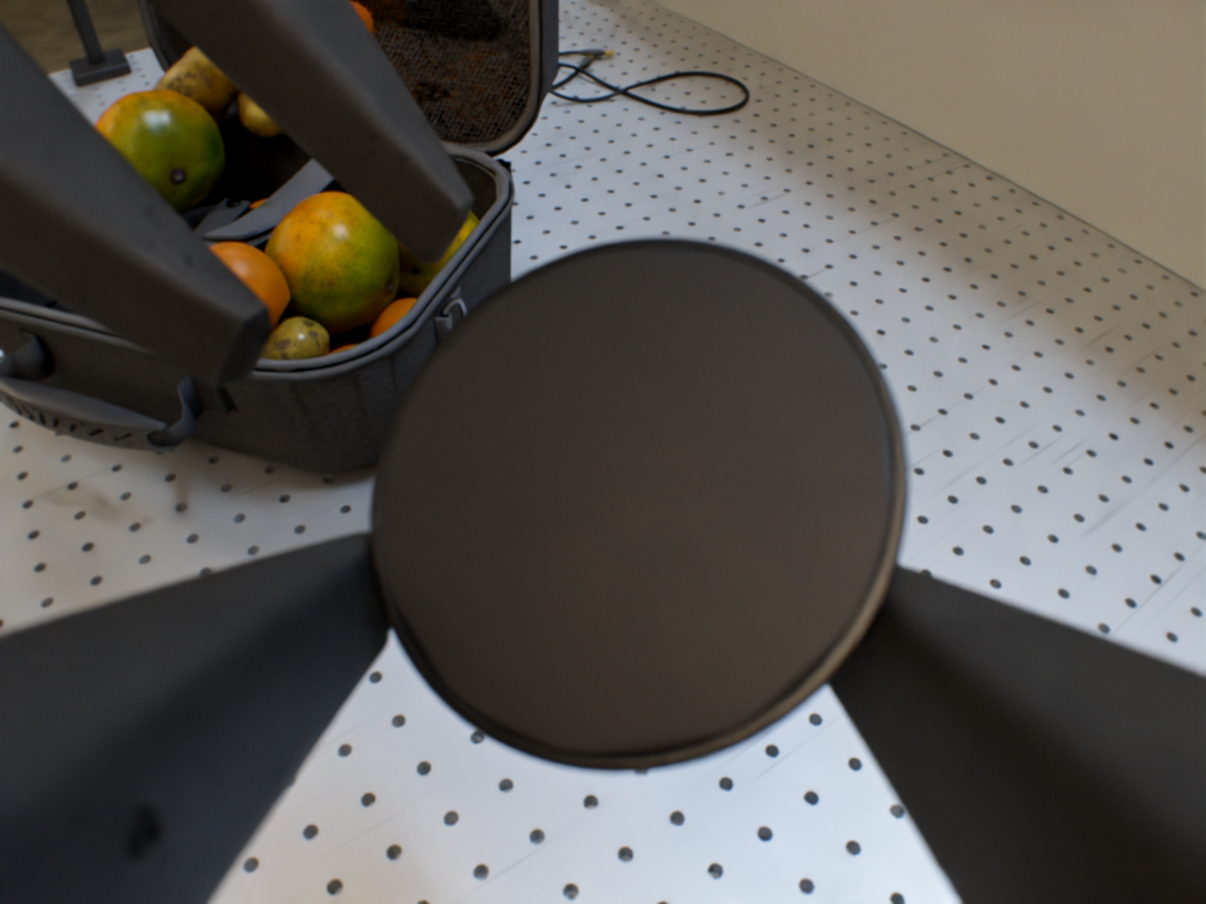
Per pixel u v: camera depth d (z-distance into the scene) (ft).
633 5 3.258
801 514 0.252
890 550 0.241
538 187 2.184
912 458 1.513
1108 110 1.960
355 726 1.129
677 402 0.277
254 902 0.959
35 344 1.311
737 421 0.269
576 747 0.246
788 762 1.106
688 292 0.291
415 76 1.680
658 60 2.837
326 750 1.102
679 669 0.246
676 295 0.292
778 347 0.274
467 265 1.417
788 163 2.313
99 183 0.294
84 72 2.680
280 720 0.215
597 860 1.011
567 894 1.017
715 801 1.067
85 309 0.315
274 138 1.790
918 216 2.129
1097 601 1.294
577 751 0.246
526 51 1.550
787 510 0.253
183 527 1.365
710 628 0.248
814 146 2.395
